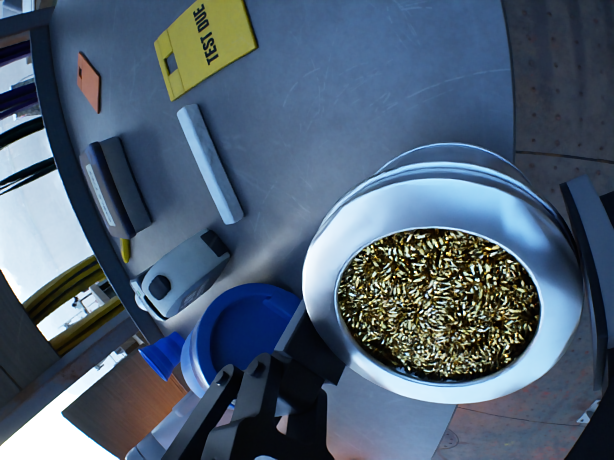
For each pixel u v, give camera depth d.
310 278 0.067
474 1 0.066
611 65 0.379
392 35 0.090
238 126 0.154
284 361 0.076
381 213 0.050
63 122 0.349
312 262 0.064
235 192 0.184
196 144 0.164
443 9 0.074
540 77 0.543
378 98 0.106
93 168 0.238
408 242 0.053
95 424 0.466
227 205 0.178
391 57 0.095
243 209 0.188
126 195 0.258
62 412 0.404
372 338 0.070
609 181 0.534
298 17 0.103
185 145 0.190
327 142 0.130
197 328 0.161
